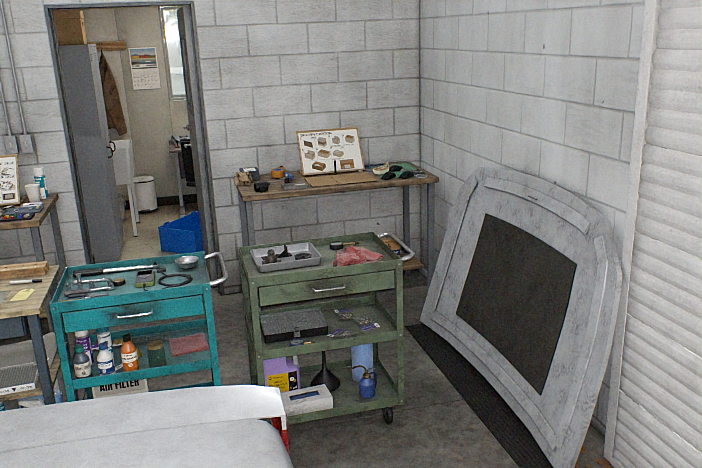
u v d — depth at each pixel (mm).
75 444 1384
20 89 4124
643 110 2402
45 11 4038
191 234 5692
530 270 3248
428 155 4777
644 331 2565
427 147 4778
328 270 2839
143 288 2775
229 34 4348
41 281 2803
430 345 3947
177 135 7298
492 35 3633
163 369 2774
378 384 3306
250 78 4461
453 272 3984
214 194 4620
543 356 3041
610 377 2924
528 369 3134
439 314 4056
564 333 2927
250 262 3066
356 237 3297
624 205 2699
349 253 3128
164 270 2986
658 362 2506
